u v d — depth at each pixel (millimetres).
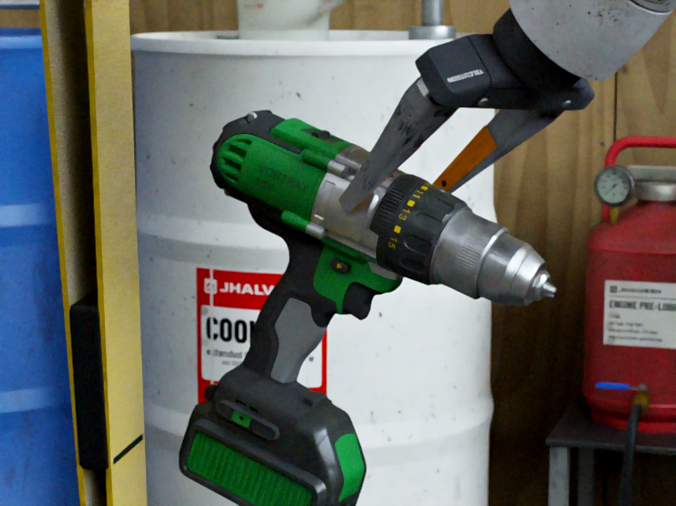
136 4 3193
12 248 2713
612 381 2720
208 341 2554
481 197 2639
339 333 2510
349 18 3083
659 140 2793
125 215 1006
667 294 2663
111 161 981
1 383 2733
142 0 3189
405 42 2471
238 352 2532
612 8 868
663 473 3041
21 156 2701
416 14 3048
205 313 2551
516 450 3110
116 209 993
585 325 2788
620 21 873
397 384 2548
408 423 2565
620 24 874
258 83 2463
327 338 2509
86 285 1013
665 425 2712
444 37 2707
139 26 3198
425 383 2574
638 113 2963
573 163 3007
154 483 2690
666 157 2961
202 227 2532
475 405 2675
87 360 995
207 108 2502
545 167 3022
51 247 2755
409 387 2559
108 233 984
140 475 1052
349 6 3080
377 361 2530
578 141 2999
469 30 3025
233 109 2482
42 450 2787
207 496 2593
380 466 2555
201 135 2515
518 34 908
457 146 2563
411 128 928
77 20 991
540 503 3112
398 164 961
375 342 2525
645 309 2675
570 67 893
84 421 1005
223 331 2539
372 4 3068
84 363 996
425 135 940
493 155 1005
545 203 3031
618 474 3064
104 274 982
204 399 2572
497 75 908
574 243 3027
